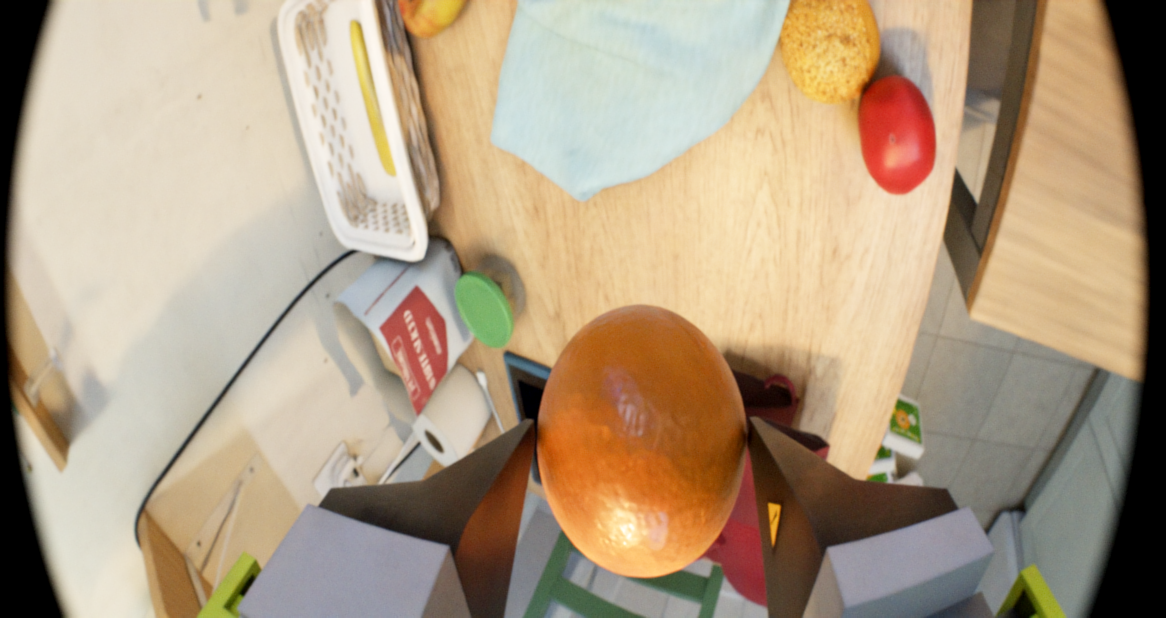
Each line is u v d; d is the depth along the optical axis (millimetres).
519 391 597
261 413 490
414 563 64
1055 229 157
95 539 225
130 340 297
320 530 68
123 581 253
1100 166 116
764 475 99
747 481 368
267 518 493
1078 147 126
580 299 472
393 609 56
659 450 98
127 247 287
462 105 424
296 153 513
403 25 395
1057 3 105
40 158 165
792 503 77
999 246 193
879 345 316
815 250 315
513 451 108
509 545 101
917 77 211
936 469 1087
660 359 106
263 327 491
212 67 363
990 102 515
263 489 489
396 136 394
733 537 426
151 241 319
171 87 314
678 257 388
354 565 62
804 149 284
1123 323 127
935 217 243
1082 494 526
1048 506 687
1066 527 567
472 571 76
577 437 105
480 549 81
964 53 180
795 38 227
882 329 309
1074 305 160
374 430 703
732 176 326
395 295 463
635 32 286
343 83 496
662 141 324
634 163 346
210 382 411
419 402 496
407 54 406
